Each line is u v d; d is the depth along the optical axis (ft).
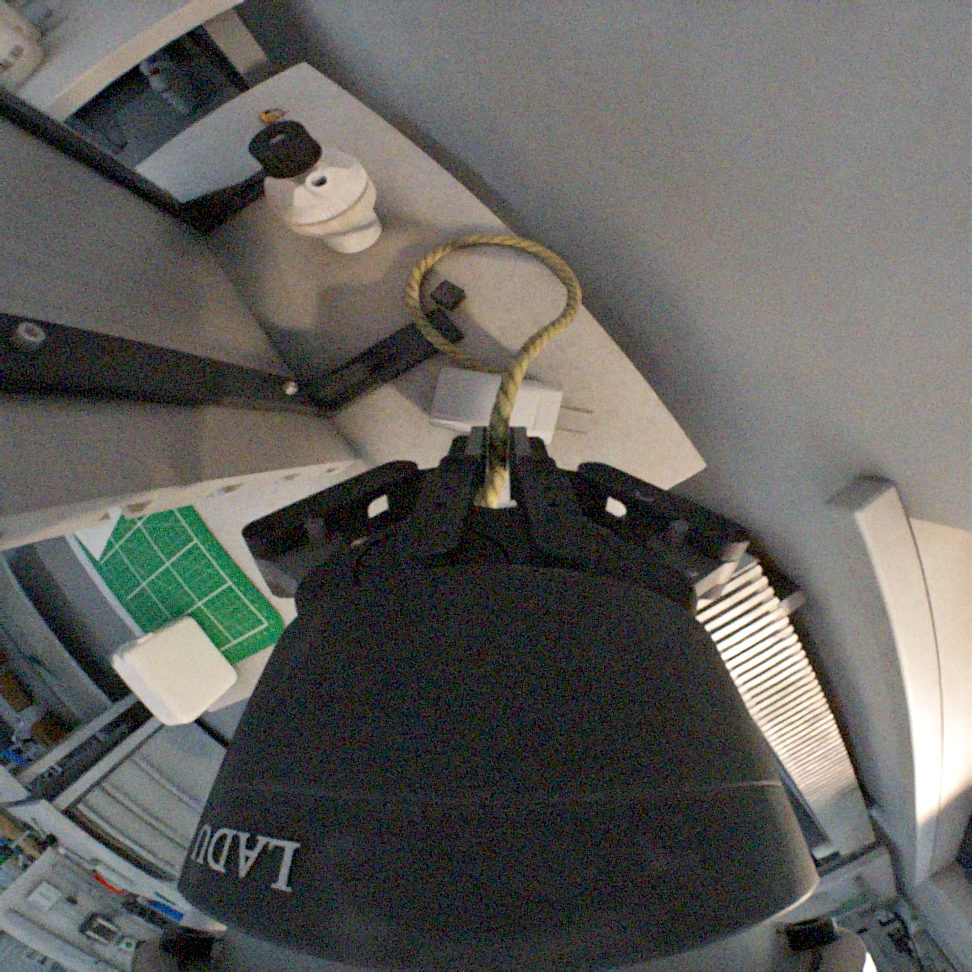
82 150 0.319
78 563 3.738
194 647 0.887
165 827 2.348
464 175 1.121
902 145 0.178
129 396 0.319
